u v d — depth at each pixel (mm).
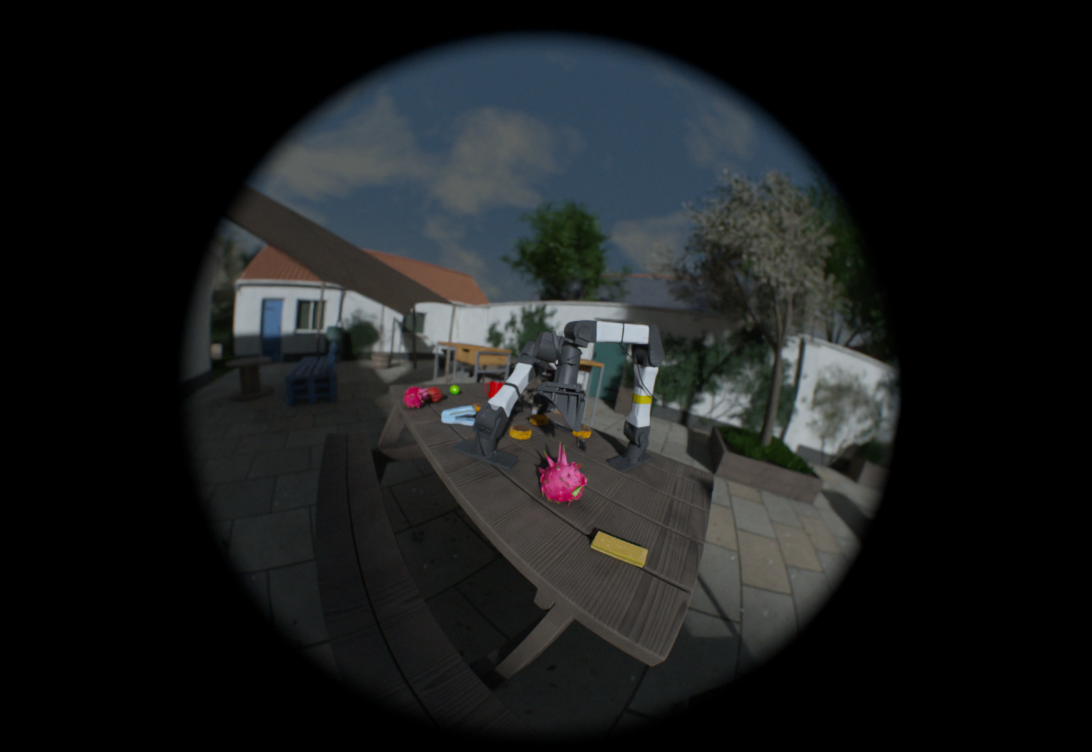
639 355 617
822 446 1850
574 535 366
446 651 223
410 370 5468
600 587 248
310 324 4363
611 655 414
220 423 758
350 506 548
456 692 131
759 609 383
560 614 247
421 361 7425
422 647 214
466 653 394
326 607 191
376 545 447
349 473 707
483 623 544
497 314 7147
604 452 760
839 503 805
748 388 2941
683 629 461
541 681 315
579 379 5381
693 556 289
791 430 2313
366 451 906
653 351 571
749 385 2970
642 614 190
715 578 700
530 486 515
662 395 4137
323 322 4749
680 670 266
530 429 820
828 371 1739
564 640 500
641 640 147
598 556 314
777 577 511
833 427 1664
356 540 430
